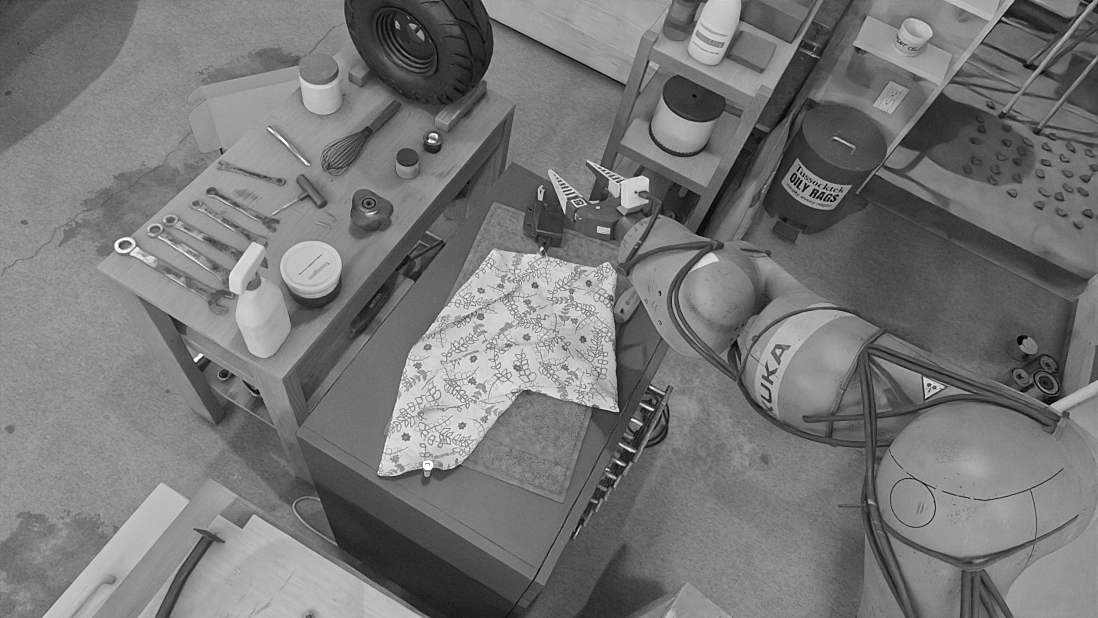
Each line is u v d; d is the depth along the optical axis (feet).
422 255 7.386
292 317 4.858
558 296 4.555
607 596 6.618
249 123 8.070
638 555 6.842
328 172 5.498
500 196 4.911
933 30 7.652
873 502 2.006
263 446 6.851
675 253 3.026
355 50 6.179
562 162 9.149
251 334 4.411
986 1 6.917
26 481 6.402
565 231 4.824
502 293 4.473
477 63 5.410
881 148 8.310
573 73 9.985
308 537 6.505
